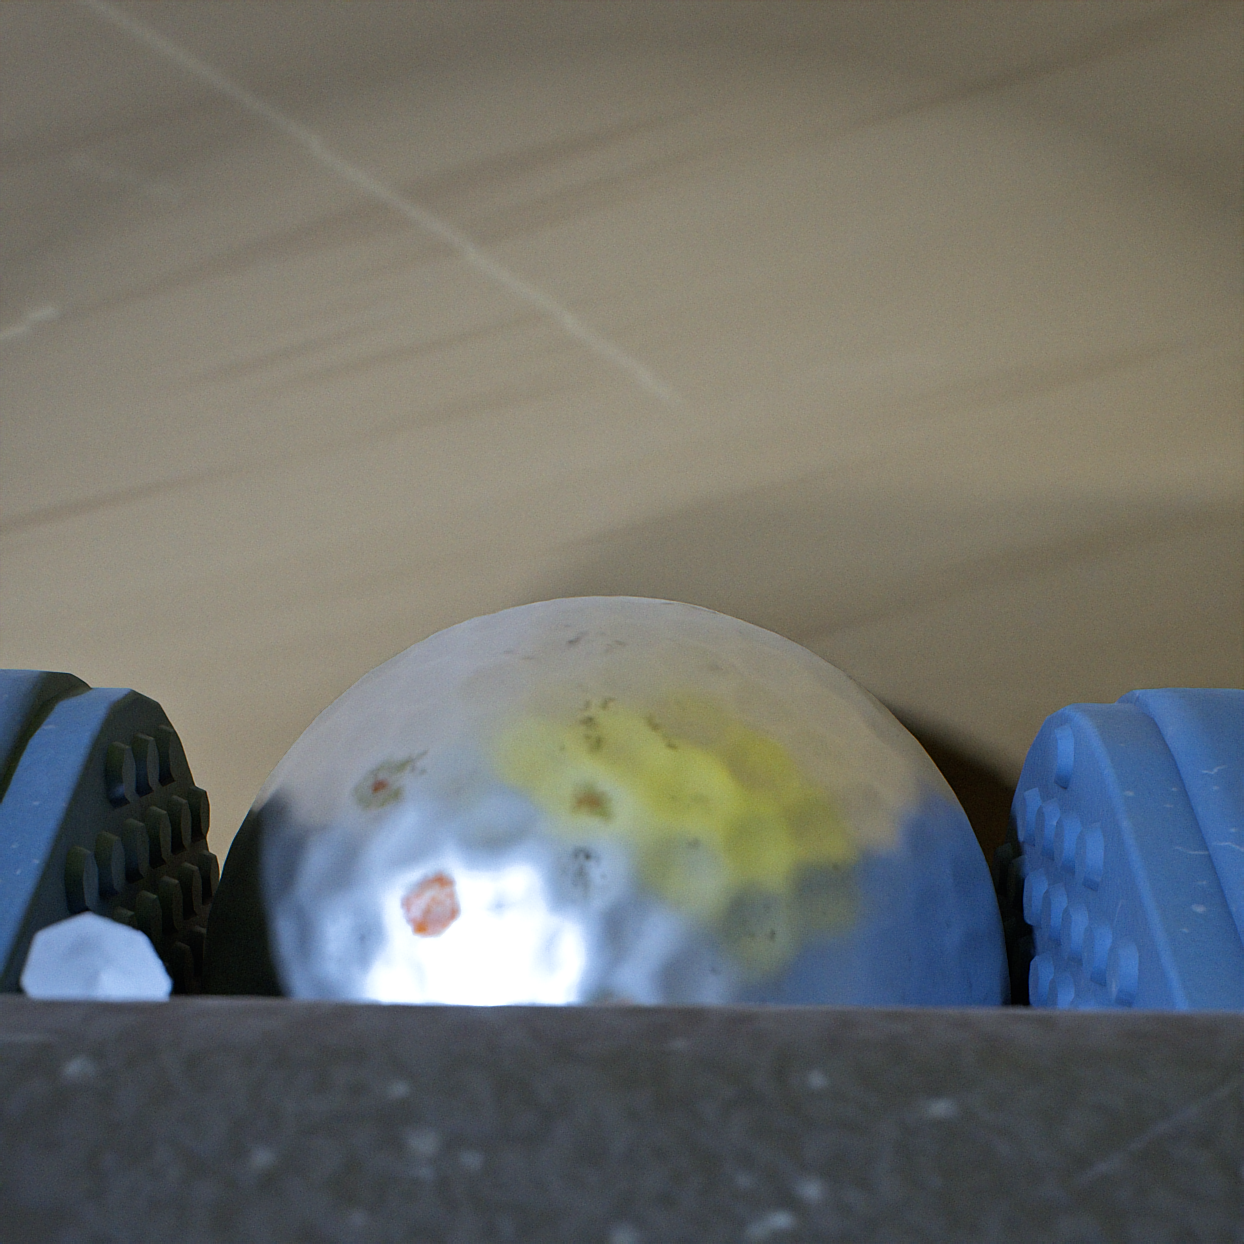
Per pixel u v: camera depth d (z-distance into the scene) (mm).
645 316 112
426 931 88
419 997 88
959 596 117
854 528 116
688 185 109
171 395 117
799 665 97
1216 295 108
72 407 118
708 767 89
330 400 116
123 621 124
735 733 91
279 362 116
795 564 117
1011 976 109
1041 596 116
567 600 101
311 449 118
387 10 107
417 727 92
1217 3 102
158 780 100
